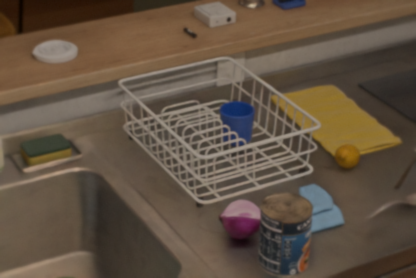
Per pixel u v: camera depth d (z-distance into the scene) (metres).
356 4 2.361
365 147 2.055
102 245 2.006
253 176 1.897
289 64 2.300
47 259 2.016
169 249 1.734
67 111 2.054
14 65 2.032
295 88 2.301
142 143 2.064
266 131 2.067
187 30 2.182
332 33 2.325
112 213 1.929
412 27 2.447
